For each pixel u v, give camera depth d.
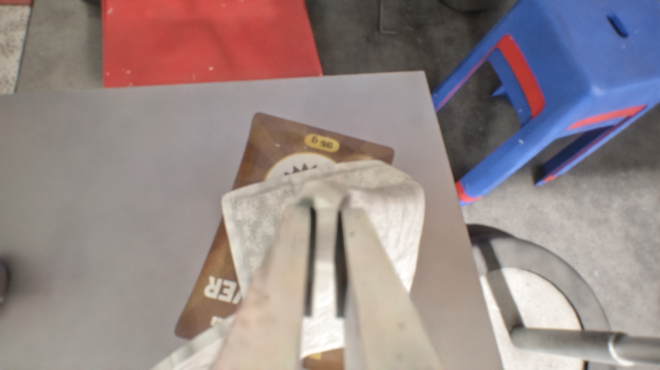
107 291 0.266
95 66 1.123
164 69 0.669
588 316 0.901
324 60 1.234
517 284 0.922
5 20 1.139
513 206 1.133
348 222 0.087
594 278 1.085
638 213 1.179
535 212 1.136
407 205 0.175
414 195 0.208
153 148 0.307
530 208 1.138
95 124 0.308
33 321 0.254
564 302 0.921
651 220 1.176
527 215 1.129
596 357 0.632
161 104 0.322
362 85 0.354
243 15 0.737
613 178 1.213
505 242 0.942
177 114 0.320
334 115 0.339
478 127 1.217
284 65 0.702
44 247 0.271
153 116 0.317
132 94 0.322
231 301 0.254
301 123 0.317
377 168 0.295
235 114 0.327
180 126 0.317
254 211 0.268
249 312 0.052
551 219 1.134
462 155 1.173
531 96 0.762
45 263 0.268
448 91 1.014
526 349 0.827
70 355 0.250
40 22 1.152
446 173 0.332
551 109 0.720
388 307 0.056
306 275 0.069
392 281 0.063
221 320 0.254
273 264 0.066
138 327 0.261
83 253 0.273
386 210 0.134
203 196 0.298
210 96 0.330
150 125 0.314
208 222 0.292
